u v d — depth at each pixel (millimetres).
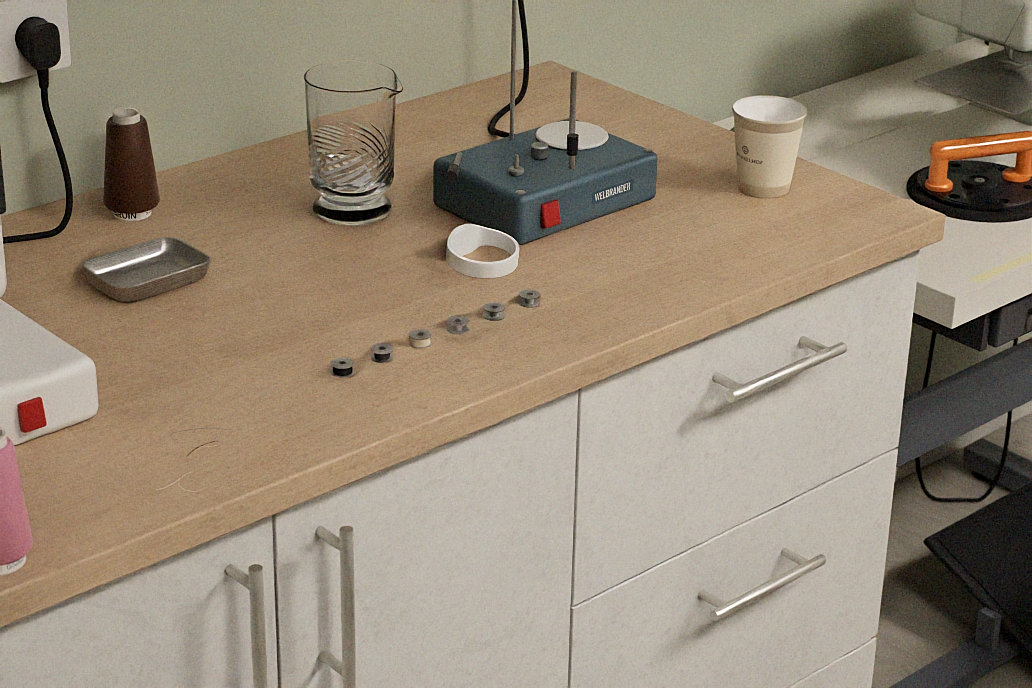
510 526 2039
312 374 1957
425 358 1990
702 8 2878
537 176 2238
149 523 1726
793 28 3020
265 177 2362
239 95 2411
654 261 2190
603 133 2338
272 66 2428
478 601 2045
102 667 1756
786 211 2310
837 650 2511
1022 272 2533
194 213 2272
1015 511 3237
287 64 2441
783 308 2208
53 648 1714
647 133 2503
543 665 2147
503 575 2057
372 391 1931
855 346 2319
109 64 2281
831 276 2210
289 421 1879
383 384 1943
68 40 2183
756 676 2415
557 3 2693
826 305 2257
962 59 3176
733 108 2320
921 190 2703
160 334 2022
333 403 1910
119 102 2306
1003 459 3484
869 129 2917
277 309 2074
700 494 2224
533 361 1989
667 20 2840
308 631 1904
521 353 2003
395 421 1883
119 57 2286
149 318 2051
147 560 1721
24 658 1698
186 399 1911
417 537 1956
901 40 3198
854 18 3104
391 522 1926
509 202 2199
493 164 2264
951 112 2981
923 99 3024
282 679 1903
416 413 1897
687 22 2867
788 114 2353
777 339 2220
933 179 2683
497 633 2081
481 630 2063
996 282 2503
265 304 2083
